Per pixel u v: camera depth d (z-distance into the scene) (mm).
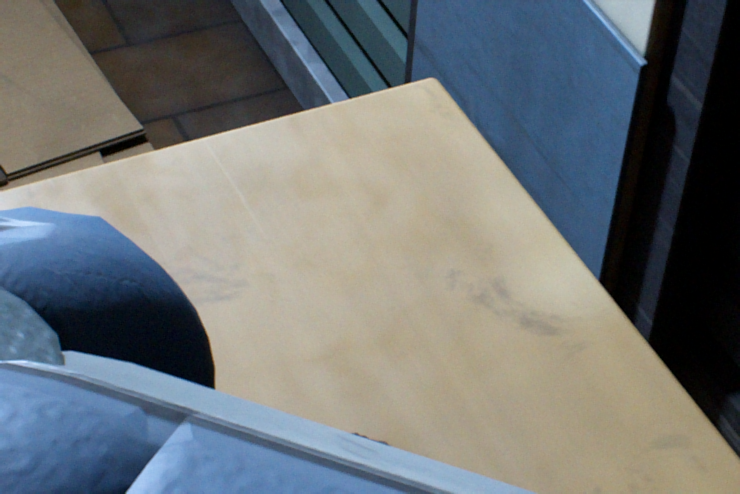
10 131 1645
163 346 71
